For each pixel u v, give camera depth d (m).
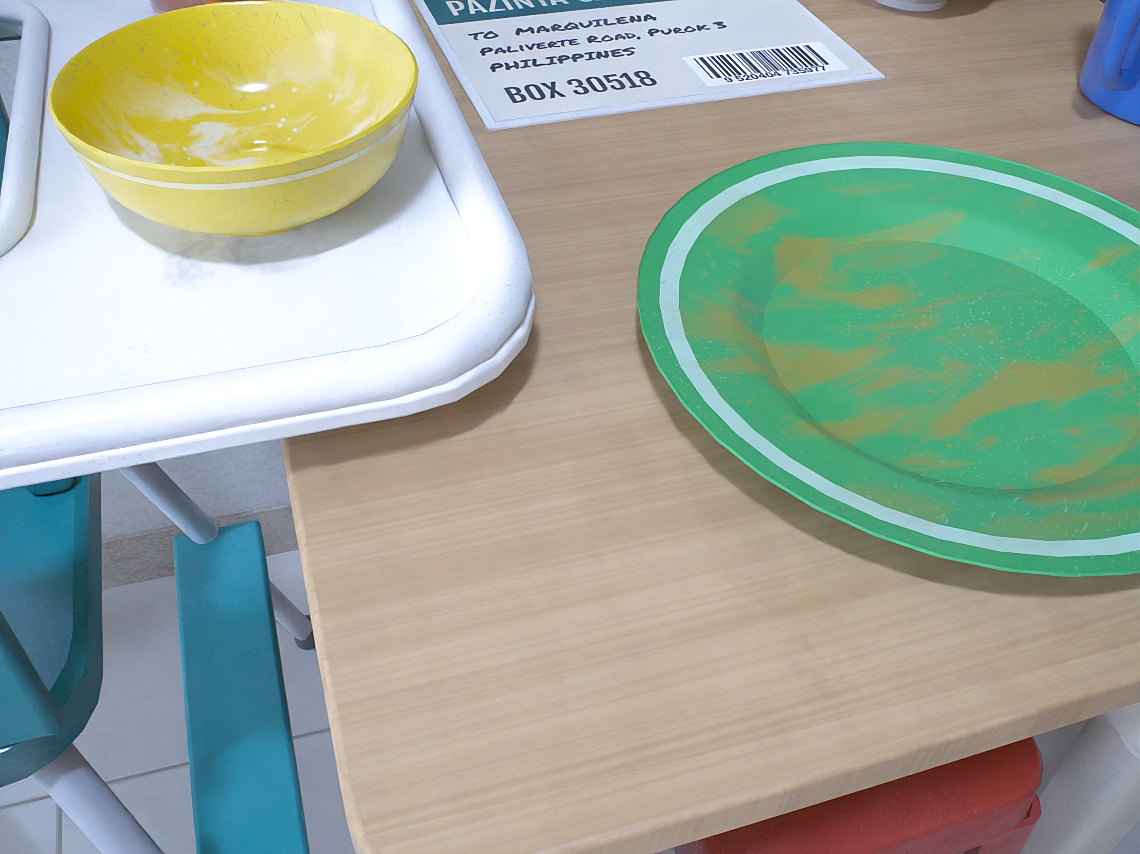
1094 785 0.684
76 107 0.362
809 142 0.507
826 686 0.294
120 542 1.149
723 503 0.341
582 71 0.543
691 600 0.313
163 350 0.332
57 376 0.322
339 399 0.313
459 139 0.407
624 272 0.426
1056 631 0.311
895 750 0.282
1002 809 0.584
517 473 0.346
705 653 0.300
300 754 1.064
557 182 0.471
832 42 0.583
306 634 1.127
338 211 0.391
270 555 1.239
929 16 0.620
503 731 0.280
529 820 0.263
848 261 0.432
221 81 0.413
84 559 0.532
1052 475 0.351
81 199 0.390
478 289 0.346
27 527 0.541
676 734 0.282
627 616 0.308
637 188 0.471
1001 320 0.409
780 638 0.305
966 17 0.622
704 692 0.291
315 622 0.303
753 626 0.308
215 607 0.853
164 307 0.347
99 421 0.295
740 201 0.434
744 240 0.420
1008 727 0.293
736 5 0.612
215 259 0.367
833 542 0.331
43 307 0.345
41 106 0.430
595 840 0.261
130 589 1.196
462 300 0.357
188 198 0.329
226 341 0.337
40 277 0.356
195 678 0.806
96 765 1.044
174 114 0.403
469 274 0.367
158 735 1.070
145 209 0.340
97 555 0.557
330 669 0.291
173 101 0.404
